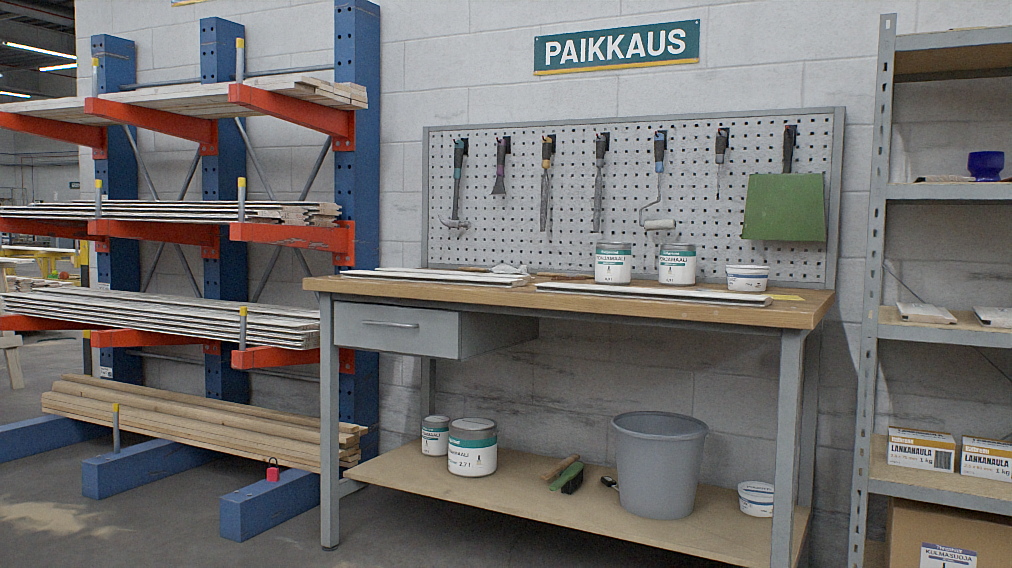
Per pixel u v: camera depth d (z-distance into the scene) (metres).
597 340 2.671
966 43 1.705
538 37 2.694
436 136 2.868
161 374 3.777
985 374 2.129
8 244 18.774
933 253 2.169
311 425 2.913
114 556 2.374
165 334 3.083
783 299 1.935
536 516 2.199
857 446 1.865
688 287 2.254
